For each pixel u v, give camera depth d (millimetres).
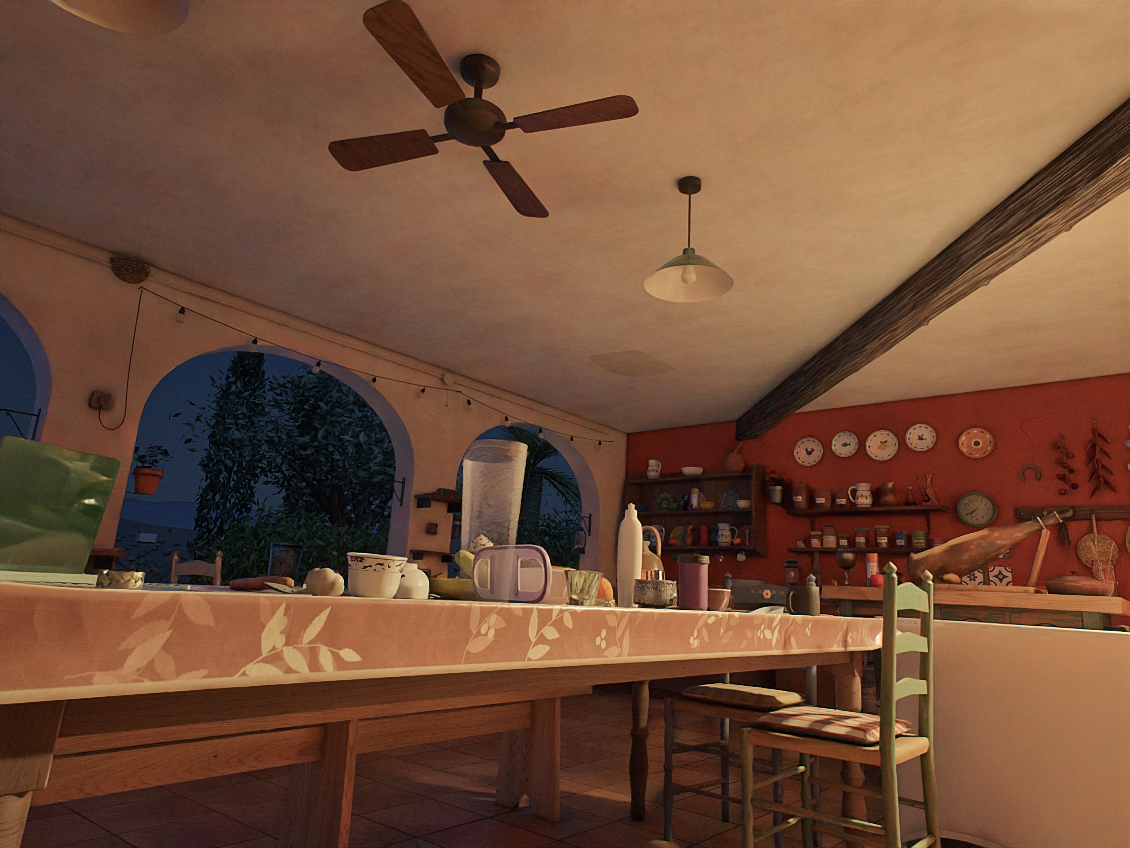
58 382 3581
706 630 1508
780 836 2238
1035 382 5109
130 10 1645
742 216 3132
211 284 4163
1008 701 2281
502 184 2558
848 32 2124
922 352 4639
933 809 2012
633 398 6030
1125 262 3383
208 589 1556
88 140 2858
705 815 2787
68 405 3602
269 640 793
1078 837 2096
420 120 2610
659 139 2643
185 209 3337
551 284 3909
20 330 3607
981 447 5261
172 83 2500
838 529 5775
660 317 4283
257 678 780
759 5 2043
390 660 910
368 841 2316
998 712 2311
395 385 5138
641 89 2393
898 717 2637
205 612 738
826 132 2562
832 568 5740
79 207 3381
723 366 5103
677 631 1423
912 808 2544
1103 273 3496
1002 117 2452
